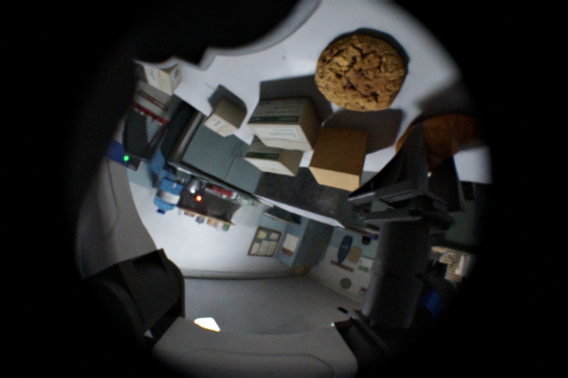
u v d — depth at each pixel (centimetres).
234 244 248.3
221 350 9.7
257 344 11.1
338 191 66.6
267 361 9.2
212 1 7.3
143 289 9.4
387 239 13.9
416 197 10.9
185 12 8.1
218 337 11.3
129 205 13.0
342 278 345.3
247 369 8.5
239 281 252.6
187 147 138.7
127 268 9.1
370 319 12.0
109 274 8.2
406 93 12.5
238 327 138.1
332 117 21.5
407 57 9.2
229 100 26.3
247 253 268.7
